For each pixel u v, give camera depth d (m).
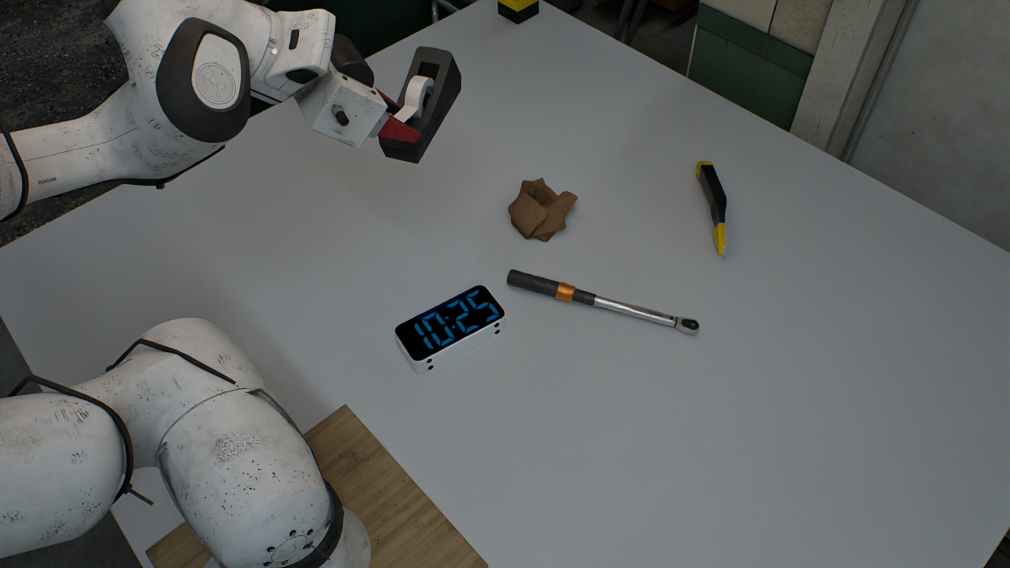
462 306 1.104
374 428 1.015
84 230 1.279
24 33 3.381
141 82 0.633
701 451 0.976
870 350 1.066
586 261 1.193
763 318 1.109
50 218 2.594
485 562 0.886
